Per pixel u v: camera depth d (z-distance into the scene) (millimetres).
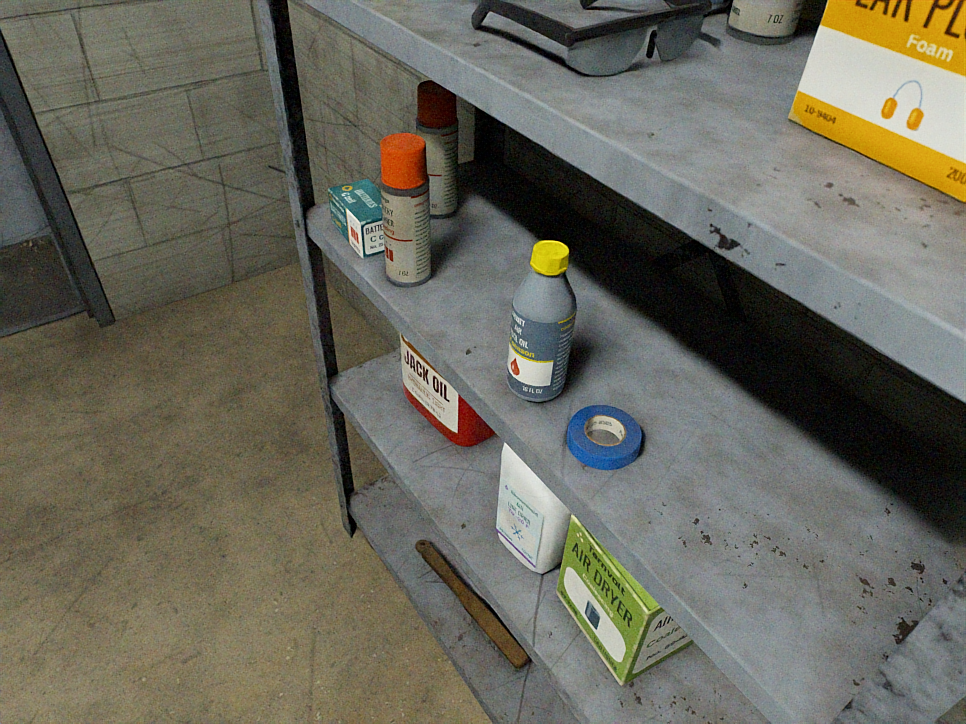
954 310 334
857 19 429
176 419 1773
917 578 611
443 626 1274
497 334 836
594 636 891
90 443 1706
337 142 1767
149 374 1889
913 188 423
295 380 1891
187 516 1561
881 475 695
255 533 1534
